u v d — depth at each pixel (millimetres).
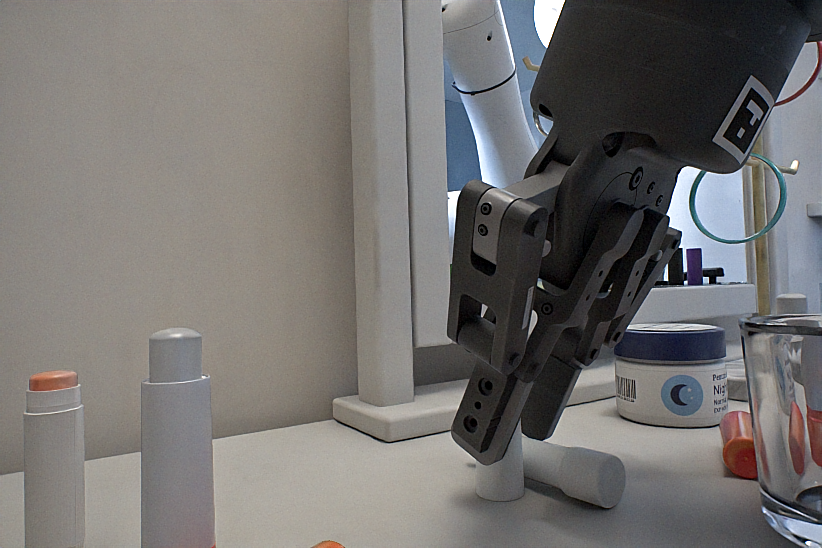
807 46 799
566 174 168
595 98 167
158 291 328
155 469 127
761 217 434
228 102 354
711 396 312
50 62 303
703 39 154
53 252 301
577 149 170
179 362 130
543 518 199
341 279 391
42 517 169
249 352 355
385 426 300
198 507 130
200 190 343
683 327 334
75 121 309
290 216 373
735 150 168
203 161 344
